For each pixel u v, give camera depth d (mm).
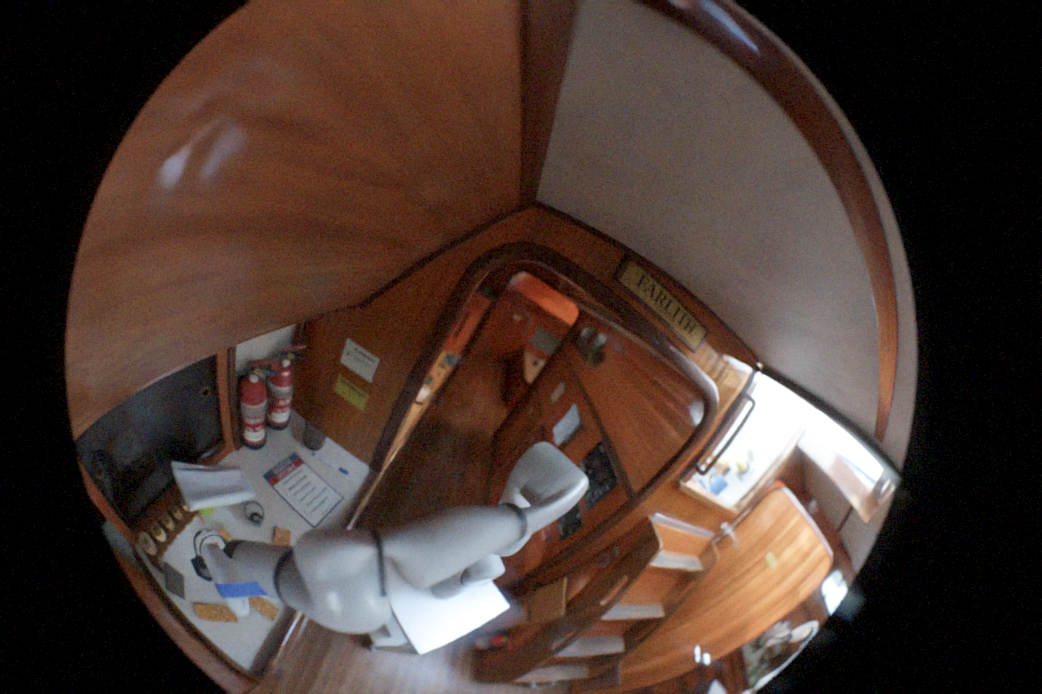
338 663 456
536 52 89
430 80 97
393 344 673
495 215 528
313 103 69
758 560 495
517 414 2709
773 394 900
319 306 431
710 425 644
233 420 462
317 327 683
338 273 346
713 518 793
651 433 888
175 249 69
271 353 601
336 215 200
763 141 62
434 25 52
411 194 250
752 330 426
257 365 483
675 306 549
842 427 182
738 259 243
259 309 253
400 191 230
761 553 507
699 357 595
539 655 611
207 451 400
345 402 751
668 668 379
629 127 155
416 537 196
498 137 207
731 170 118
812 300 148
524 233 559
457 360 1962
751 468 848
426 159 194
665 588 774
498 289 2504
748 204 137
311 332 691
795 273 150
